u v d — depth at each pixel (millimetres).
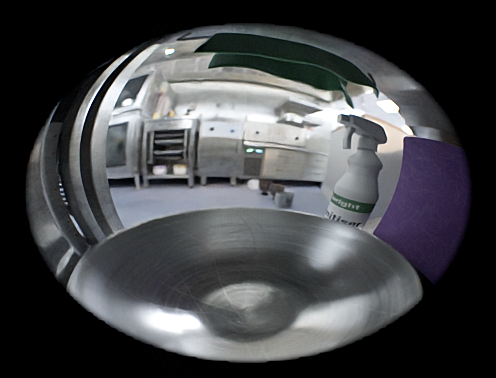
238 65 100
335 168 1106
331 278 100
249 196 1149
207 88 1414
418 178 116
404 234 136
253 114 1789
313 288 99
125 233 81
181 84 1257
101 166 129
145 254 92
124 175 946
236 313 74
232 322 59
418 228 105
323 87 148
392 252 62
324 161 1453
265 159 1363
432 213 78
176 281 97
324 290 90
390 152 539
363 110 1964
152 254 98
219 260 141
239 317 68
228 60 91
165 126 950
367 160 130
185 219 134
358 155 143
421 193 110
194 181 1601
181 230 130
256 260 148
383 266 62
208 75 1188
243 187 1445
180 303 71
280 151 1353
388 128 469
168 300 68
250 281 127
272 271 136
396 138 475
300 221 150
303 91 1594
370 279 63
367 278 67
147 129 914
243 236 159
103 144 119
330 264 114
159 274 91
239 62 96
